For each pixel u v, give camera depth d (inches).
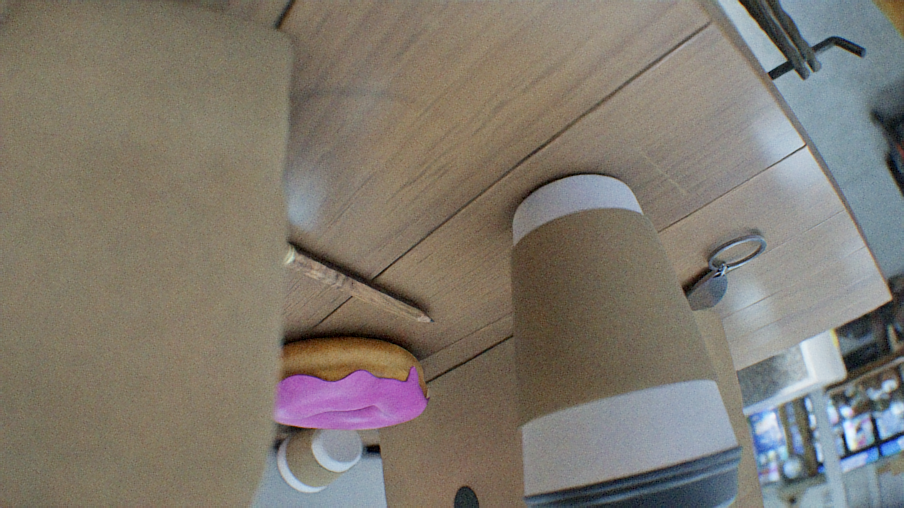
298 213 6.42
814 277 11.80
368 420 11.71
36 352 2.06
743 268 10.30
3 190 2.16
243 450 2.46
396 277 8.41
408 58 4.50
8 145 2.24
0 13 2.67
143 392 2.33
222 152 3.29
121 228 2.67
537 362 5.49
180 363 2.52
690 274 10.10
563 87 5.10
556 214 6.18
